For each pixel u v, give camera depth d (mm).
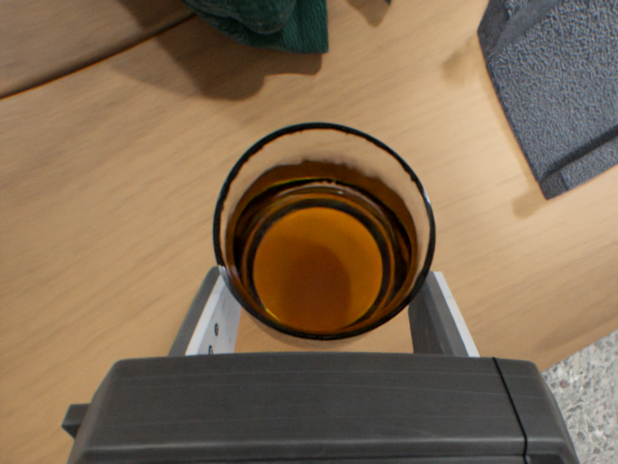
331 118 169
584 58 182
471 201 202
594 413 1213
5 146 146
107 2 140
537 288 231
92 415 62
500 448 71
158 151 157
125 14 142
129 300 177
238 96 157
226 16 137
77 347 178
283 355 72
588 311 245
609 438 1265
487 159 195
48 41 140
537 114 186
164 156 158
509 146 194
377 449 67
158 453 59
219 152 163
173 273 179
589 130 196
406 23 162
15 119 144
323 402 68
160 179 161
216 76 152
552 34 175
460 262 215
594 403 1199
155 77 148
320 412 67
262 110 161
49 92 144
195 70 150
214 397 65
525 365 83
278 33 144
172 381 65
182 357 68
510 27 159
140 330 185
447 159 190
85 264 165
